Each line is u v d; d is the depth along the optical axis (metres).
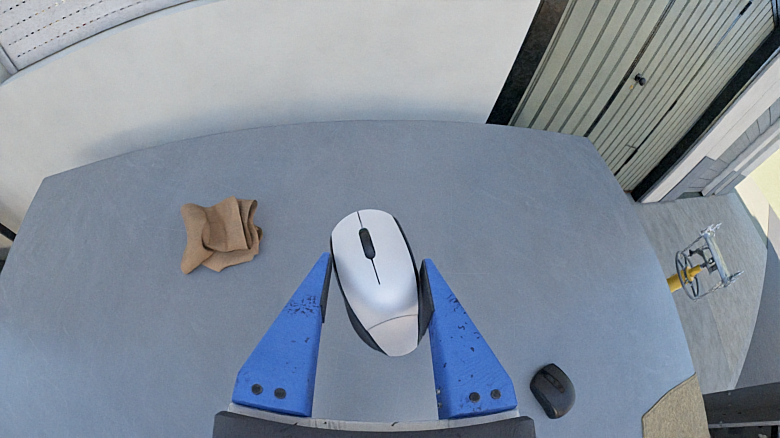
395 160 0.575
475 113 0.863
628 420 0.321
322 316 0.129
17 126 0.307
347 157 0.560
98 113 0.464
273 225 0.454
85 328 0.267
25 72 0.244
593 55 0.791
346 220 0.166
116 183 0.434
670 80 0.866
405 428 0.084
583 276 0.495
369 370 0.358
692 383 0.354
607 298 0.474
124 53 0.380
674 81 0.873
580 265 0.509
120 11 0.338
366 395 0.337
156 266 0.370
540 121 1.119
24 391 0.148
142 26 0.352
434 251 0.476
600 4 0.581
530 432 0.073
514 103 0.872
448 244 0.487
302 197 0.493
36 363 0.186
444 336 0.115
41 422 0.140
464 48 0.644
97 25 0.327
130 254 0.366
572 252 0.524
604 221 0.599
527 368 0.382
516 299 0.448
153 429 0.229
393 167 0.564
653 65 0.795
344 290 0.150
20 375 0.157
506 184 0.594
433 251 0.475
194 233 0.357
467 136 0.661
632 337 0.427
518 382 0.368
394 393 0.344
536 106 1.036
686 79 0.842
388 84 0.719
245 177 0.497
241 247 0.399
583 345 0.411
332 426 0.081
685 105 1.039
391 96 0.757
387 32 0.578
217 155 0.517
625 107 1.063
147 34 0.376
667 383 0.363
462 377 0.097
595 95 0.989
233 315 0.363
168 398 0.266
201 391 0.289
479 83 0.756
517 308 0.439
